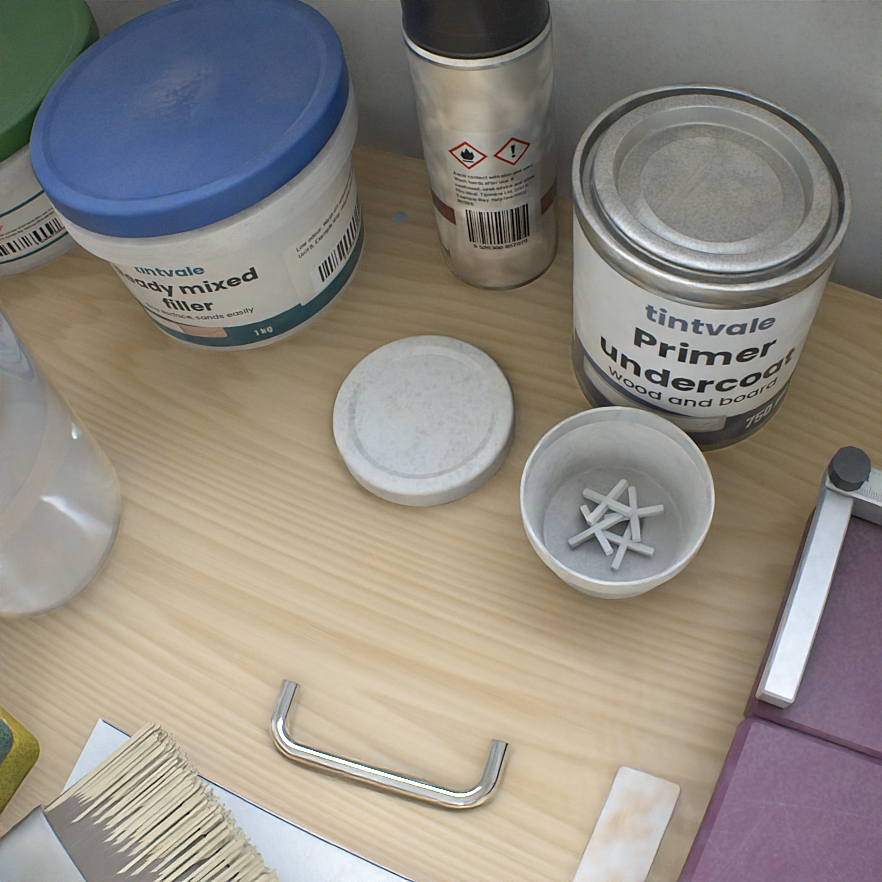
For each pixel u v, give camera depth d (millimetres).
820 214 314
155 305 430
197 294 410
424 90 355
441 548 403
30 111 412
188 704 383
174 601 404
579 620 383
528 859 342
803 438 408
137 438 443
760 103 344
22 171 430
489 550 401
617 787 347
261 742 373
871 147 395
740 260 308
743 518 395
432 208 487
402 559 403
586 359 402
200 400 449
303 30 391
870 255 456
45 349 475
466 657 381
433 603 393
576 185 330
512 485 413
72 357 470
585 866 335
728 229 324
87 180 363
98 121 380
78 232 375
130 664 393
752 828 309
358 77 510
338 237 433
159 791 342
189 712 381
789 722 325
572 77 445
